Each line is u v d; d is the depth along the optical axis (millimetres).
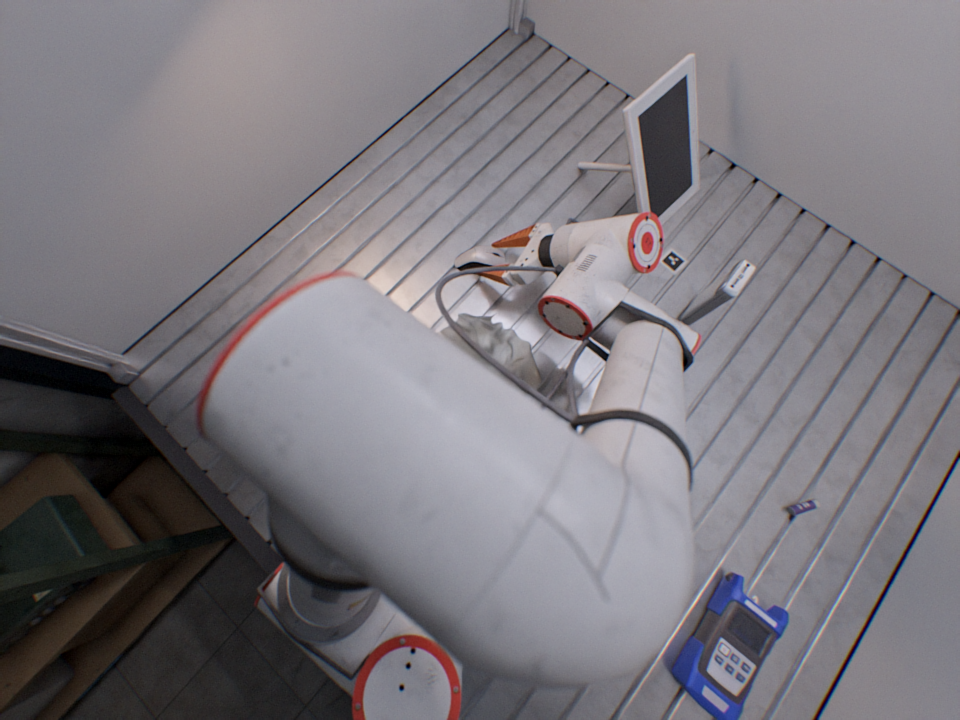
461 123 929
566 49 976
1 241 519
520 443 167
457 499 153
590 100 963
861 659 626
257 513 695
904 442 733
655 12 790
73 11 435
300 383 165
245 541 685
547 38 989
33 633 927
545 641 148
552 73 978
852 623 653
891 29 597
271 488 176
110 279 660
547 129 924
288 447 164
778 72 726
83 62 468
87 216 575
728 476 726
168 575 1283
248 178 731
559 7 913
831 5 621
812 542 686
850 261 833
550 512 154
